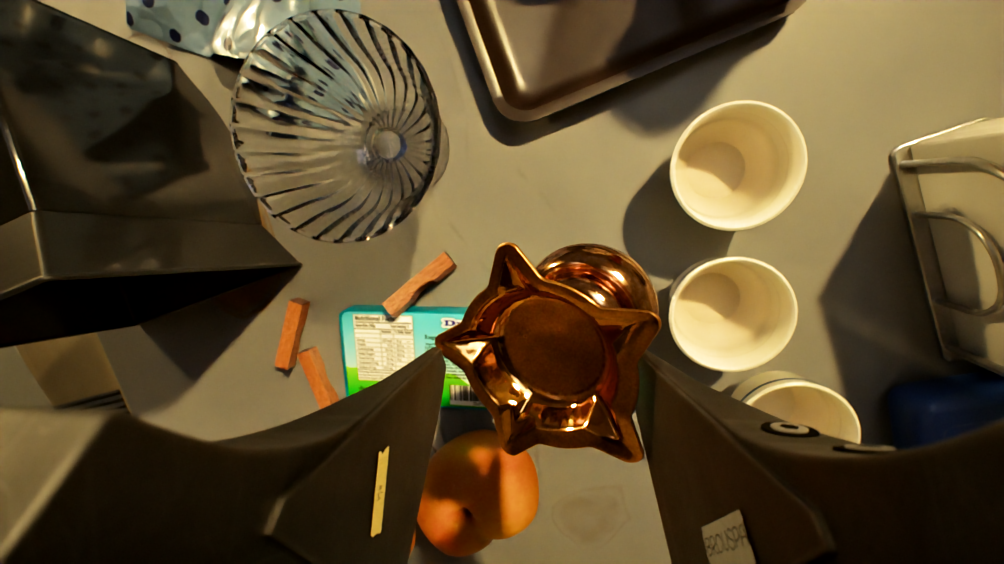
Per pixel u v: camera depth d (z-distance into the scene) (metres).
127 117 0.278
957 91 0.281
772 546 0.066
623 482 0.368
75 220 0.232
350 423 0.084
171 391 0.424
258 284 0.387
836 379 0.326
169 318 0.409
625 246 0.332
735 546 0.077
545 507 0.384
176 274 0.390
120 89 0.282
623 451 0.131
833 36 0.286
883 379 0.320
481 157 0.336
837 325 0.318
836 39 0.286
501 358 0.152
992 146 0.231
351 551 0.083
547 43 0.311
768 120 0.264
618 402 0.126
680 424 0.102
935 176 0.274
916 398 0.295
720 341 0.314
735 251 0.320
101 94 0.268
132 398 0.434
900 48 0.281
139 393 0.431
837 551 0.053
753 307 0.310
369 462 0.090
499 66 0.311
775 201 0.270
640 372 0.134
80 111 0.252
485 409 0.356
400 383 0.110
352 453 0.082
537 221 0.338
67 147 0.239
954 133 0.268
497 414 0.148
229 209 0.334
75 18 0.283
